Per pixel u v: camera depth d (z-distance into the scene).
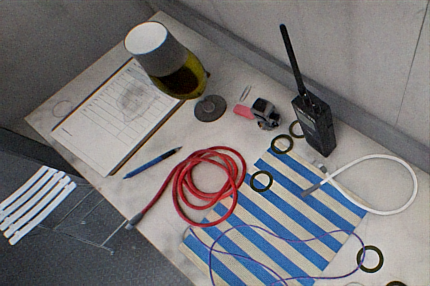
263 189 0.464
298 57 0.438
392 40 0.285
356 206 0.444
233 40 0.514
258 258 0.425
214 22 0.533
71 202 1.606
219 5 0.463
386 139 0.450
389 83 0.346
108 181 0.493
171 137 0.517
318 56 0.398
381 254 0.418
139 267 1.448
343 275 0.412
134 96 0.553
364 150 0.482
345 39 0.330
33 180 1.176
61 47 0.616
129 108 0.543
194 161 0.489
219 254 0.432
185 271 0.429
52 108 0.561
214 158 0.496
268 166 0.479
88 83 0.578
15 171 1.706
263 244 0.433
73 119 0.543
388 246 0.422
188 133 0.518
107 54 0.604
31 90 0.617
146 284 1.415
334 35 0.337
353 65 0.363
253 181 0.471
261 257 0.426
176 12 0.584
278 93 0.537
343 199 0.450
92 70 0.590
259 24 0.430
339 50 0.355
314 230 0.435
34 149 0.682
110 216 1.559
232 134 0.511
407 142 0.415
